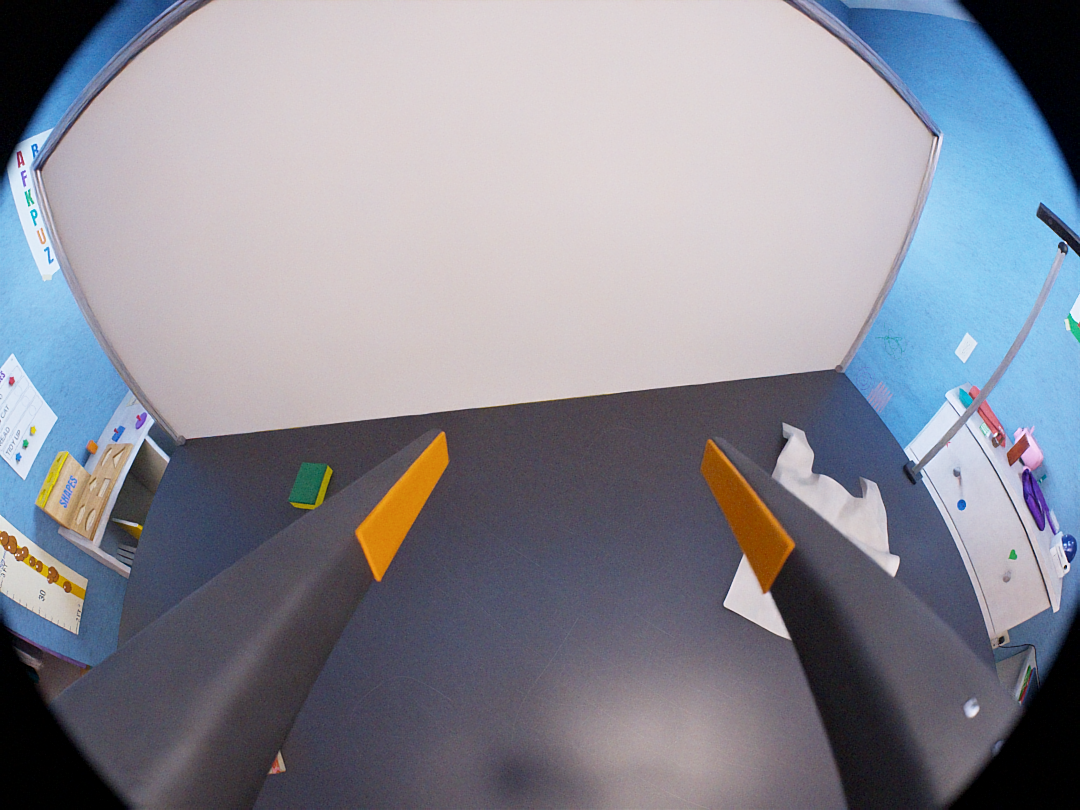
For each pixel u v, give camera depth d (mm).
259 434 549
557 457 541
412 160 301
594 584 395
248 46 122
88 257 163
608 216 393
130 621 194
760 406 626
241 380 457
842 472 494
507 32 206
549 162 332
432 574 399
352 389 529
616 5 183
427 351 504
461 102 262
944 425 538
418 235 372
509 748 240
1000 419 397
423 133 281
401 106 251
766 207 389
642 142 320
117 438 430
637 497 488
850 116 245
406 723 250
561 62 240
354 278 392
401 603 365
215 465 482
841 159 309
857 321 606
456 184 334
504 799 187
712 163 340
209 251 288
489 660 322
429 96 250
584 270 448
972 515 378
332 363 482
